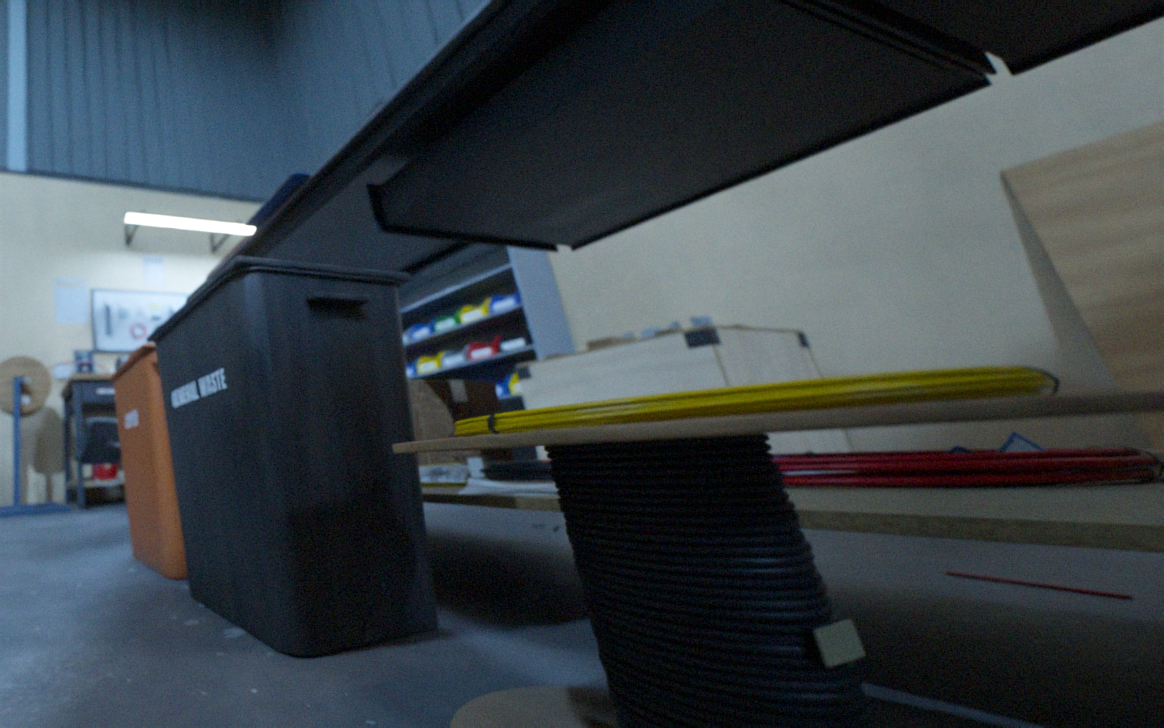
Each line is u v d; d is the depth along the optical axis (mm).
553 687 434
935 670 442
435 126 855
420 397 1060
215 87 4870
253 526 609
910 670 444
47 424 3527
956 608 585
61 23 4511
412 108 773
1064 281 1296
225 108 4836
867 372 1617
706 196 880
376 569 595
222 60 4995
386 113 815
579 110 642
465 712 401
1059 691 397
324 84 4437
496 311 2566
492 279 2663
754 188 1864
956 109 1466
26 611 797
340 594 571
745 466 273
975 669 439
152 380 1026
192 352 773
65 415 3485
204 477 746
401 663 520
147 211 4250
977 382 202
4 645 644
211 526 728
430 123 846
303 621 551
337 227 1212
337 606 566
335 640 557
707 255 1989
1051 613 554
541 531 1262
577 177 804
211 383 710
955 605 594
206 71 4890
